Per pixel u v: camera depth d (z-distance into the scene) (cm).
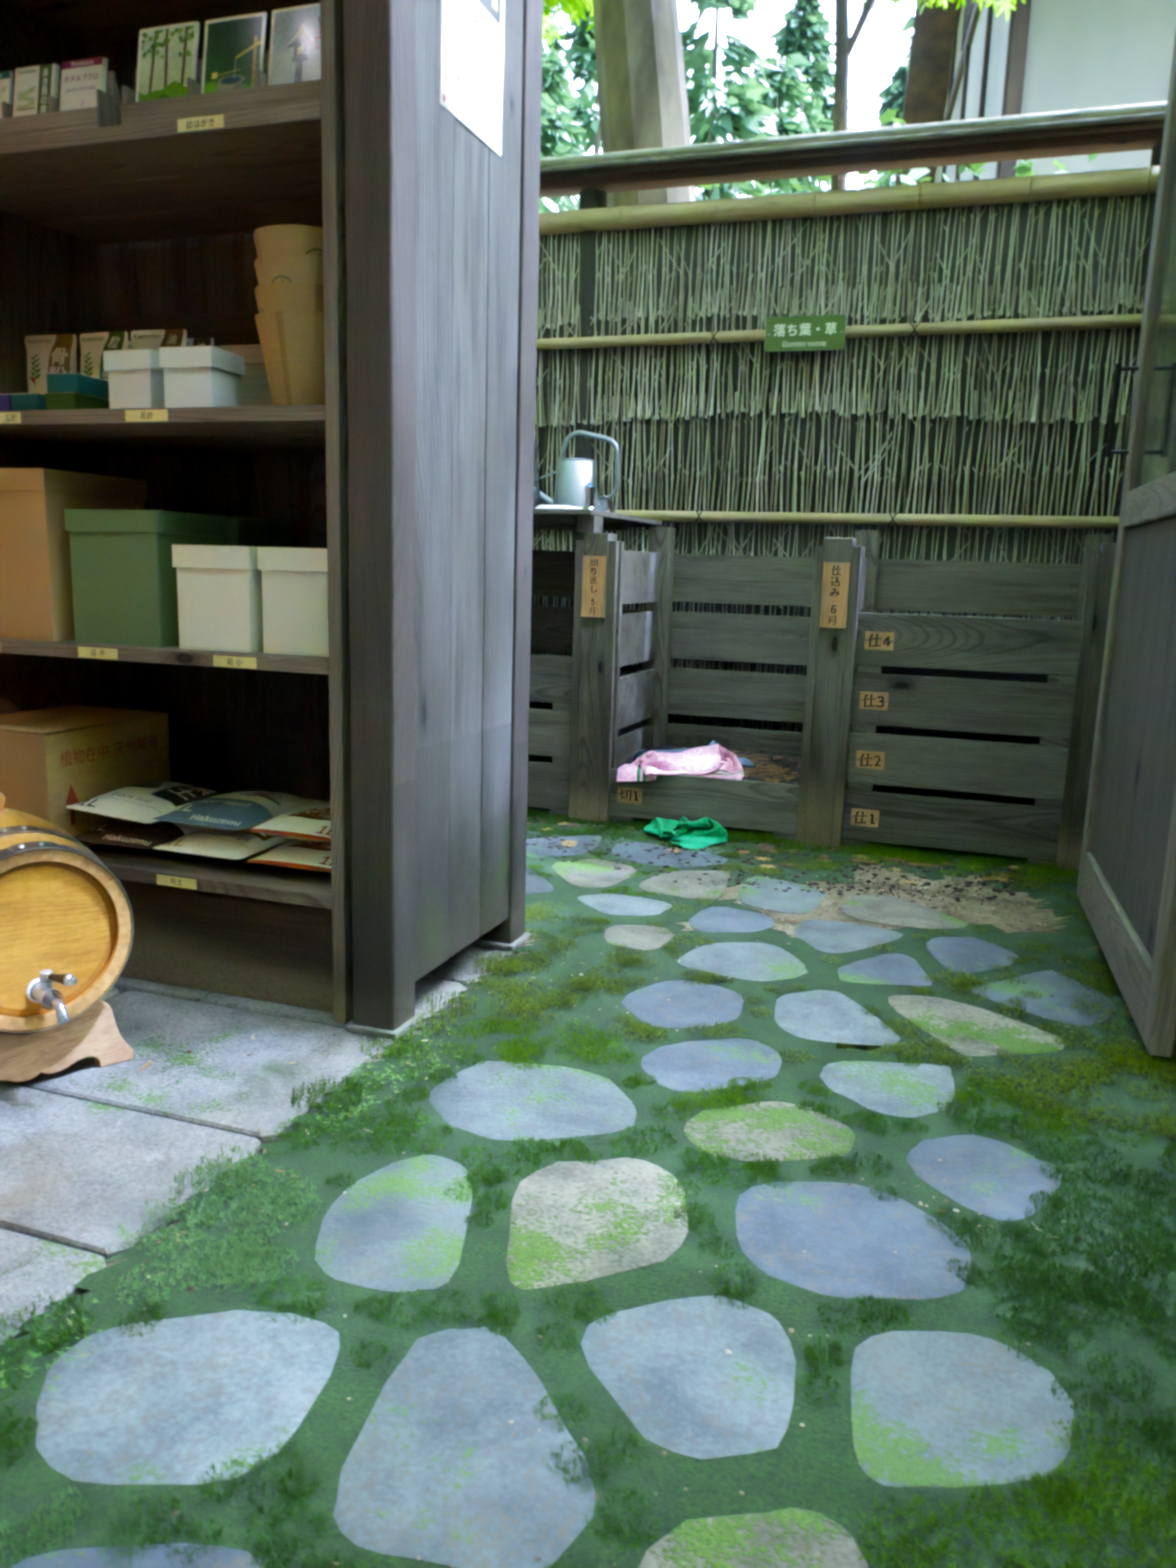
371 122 148.4
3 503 183.6
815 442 358.2
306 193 183.7
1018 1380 101.9
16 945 146.9
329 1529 84.3
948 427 344.5
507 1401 97.6
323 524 216.3
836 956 211.6
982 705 282.6
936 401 344.8
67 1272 113.6
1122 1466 92.3
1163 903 167.5
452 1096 152.9
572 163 369.5
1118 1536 85.7
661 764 316.5
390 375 153.6
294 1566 81.1
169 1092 152.2
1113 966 202.5
